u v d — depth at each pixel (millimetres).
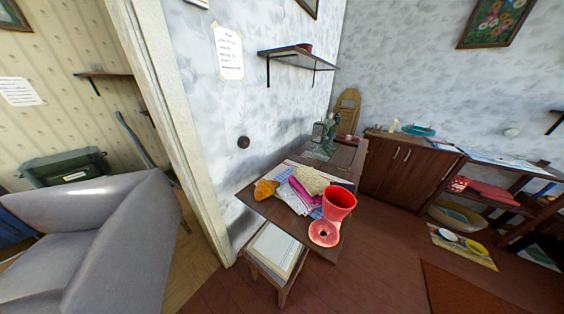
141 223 544
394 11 1093
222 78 499
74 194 624
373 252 1012
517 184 1004
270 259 600
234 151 660
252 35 546
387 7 1107
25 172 855
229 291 806
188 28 371
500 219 1111
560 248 984
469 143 1125
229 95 547
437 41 1020
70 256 537
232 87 547
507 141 992
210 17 406
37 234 1054
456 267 904
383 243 1072
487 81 948
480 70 949
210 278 862
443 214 1179
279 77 771
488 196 964
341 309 738
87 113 1178
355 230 1178
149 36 308
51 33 923
